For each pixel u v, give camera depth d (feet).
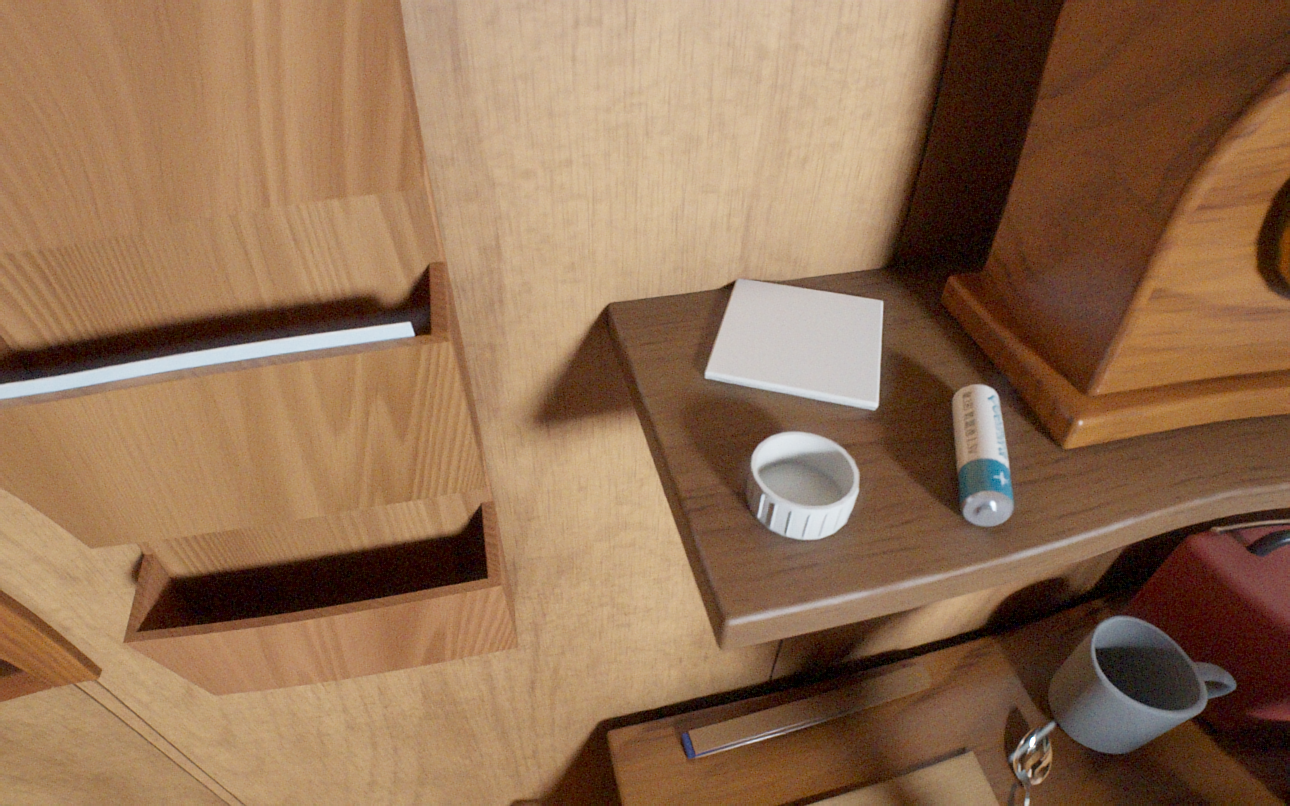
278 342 0.674
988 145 0.901
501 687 1.578
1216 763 1.647
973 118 0.869
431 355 0.712
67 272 0.712
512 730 1.740
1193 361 0.701
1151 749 1.656
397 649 1.130
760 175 0.863
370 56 0.549
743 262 0.945
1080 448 0.728
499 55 0.706
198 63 0.511
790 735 1.741
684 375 0.822
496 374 0.980
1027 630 1.937
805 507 0.614
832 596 0.601
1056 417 0.724
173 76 0.513
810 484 0.689
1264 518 2.030
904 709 1.781
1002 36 0.797
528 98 0.742
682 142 0.813
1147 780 1.605
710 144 0.822
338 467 0.842
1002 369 0.810
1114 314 0.658
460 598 1.004
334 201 0.742
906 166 0.899
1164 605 1.757
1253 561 1.612
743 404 0.784
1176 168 0.557
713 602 0.606
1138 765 1.628
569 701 1.698
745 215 0.897
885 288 0.960
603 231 0.867
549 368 0.993
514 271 0.877
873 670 1.869
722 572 0.619
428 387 0.754
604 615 1.468
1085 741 1.602
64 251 0.696
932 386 0.805
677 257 0.916
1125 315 0.645
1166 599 1.749
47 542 0.998
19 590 1.054
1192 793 1.596
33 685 1.197
